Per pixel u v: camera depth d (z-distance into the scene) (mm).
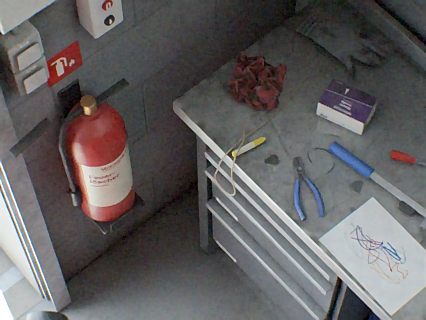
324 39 2566
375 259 2298
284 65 2503
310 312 2690
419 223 2342
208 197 2899
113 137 2427
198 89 2523
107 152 2435
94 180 2534
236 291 3182
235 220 2813
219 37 2782
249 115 2486
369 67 2554
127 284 3194
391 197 2376
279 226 2495
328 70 2550
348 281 2289
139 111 2760
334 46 2547
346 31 2572
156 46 2584
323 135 2458
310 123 2475
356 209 2361
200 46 2743
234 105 2500
